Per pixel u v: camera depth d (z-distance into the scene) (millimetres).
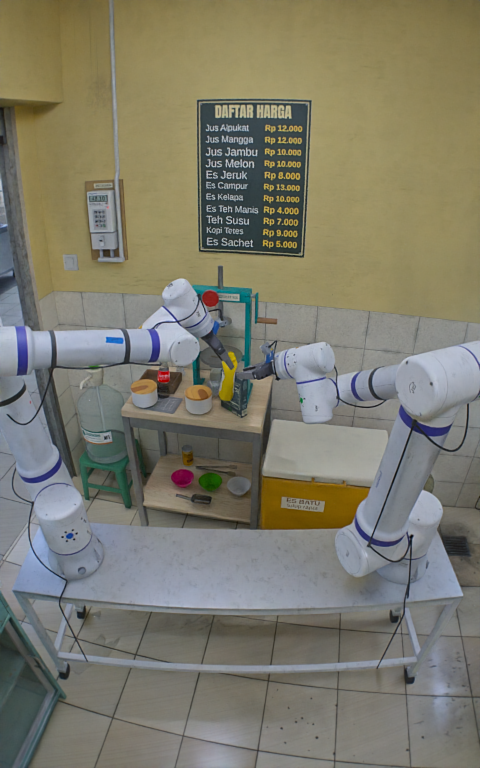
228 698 1587
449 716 1468
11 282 6503
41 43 1552
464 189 1717
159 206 1999
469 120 1576
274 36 1557
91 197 1945
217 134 1792
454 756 1328
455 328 2024
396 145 1690
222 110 1737
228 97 1712
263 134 1762
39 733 1325
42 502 1280
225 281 2126
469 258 1854
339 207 1865
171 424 2025
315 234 1943
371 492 1140
